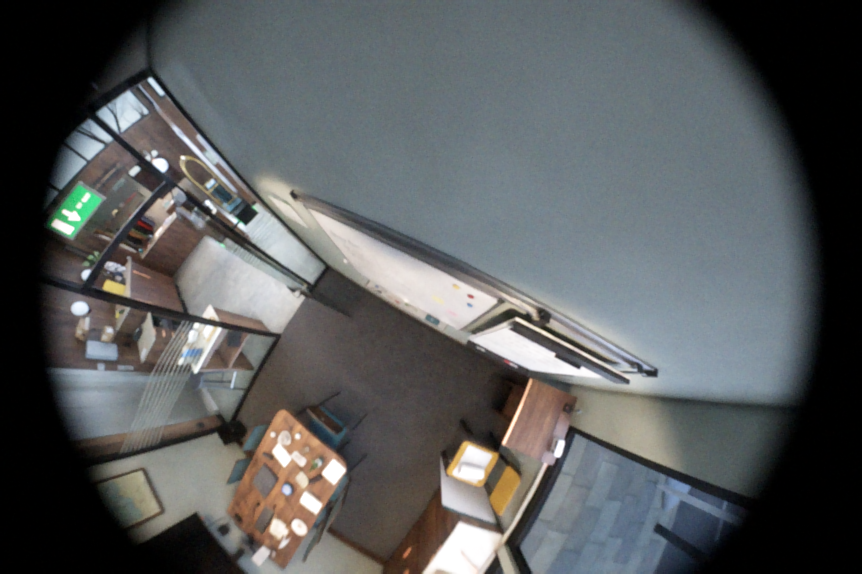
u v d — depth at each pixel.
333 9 0.092
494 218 0.323
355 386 1.952
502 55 0.107
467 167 0.257
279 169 0.568
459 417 1.832
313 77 0.189
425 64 0.141
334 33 0.121
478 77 0.136
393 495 1.399
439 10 0.085
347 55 0.149
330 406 1.825
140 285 1.359
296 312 2.308
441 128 0.216
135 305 0.494
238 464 0.869
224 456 1.104
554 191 0.212
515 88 0.130
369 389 1.947
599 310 0.352
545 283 0.398
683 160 0.082
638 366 0.392
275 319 2.247
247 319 1.913
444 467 1.313
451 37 0.106
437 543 0.759
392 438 1.712
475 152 0.227
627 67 0.062
